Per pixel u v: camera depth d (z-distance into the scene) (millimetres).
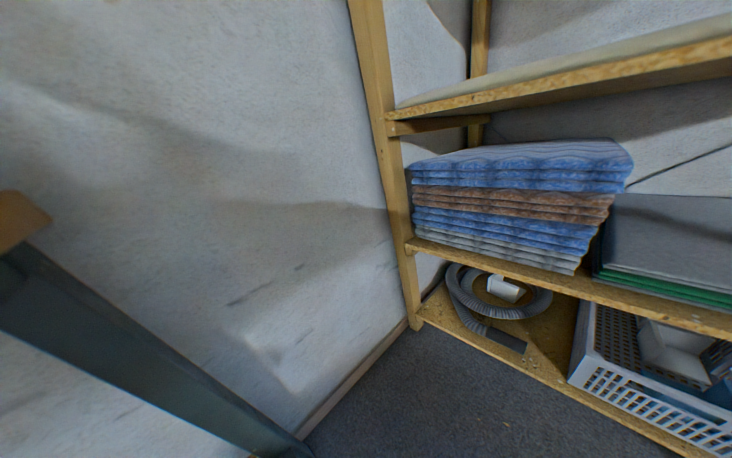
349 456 497
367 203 501
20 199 166
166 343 262
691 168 513
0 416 209
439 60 559
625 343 543
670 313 283
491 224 409
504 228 392
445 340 737
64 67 187
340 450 508
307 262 422
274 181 338
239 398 346
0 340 198
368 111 435
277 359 429
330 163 402
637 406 404
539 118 639
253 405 416
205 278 304
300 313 441
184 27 230
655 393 435
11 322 160
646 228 387
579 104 573
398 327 756
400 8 428
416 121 433
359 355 642
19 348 207
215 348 338
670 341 507
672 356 494
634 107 519
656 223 397
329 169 404
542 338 585
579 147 353
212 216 291
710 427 342
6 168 179
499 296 736
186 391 258
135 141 226
